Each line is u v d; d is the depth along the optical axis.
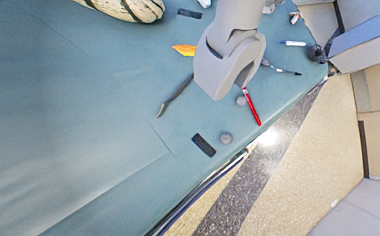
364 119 1.966
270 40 0.534
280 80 0.513
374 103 1.891
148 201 0.210
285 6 0.647
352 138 1.845
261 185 0.917
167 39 0.297
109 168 0.198
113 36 0.234
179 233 0.587
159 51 0.278
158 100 0.253
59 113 0.192
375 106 1.874
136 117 0.223
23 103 0.186
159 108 0.250
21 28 0.201
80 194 0.187
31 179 0.178
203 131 0.303
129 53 0.240
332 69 1.978
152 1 0.248
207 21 0.388
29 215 0.175
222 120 0.346
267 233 0.806
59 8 0.218
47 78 0.195
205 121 0.315
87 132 0.196
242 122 0.381
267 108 0.447
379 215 1.056
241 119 0.382
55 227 0.179
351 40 1.644
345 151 1.674
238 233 0.712
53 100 0.193
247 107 0.405
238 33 0.175
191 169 0.254
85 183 0.189
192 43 0.343
